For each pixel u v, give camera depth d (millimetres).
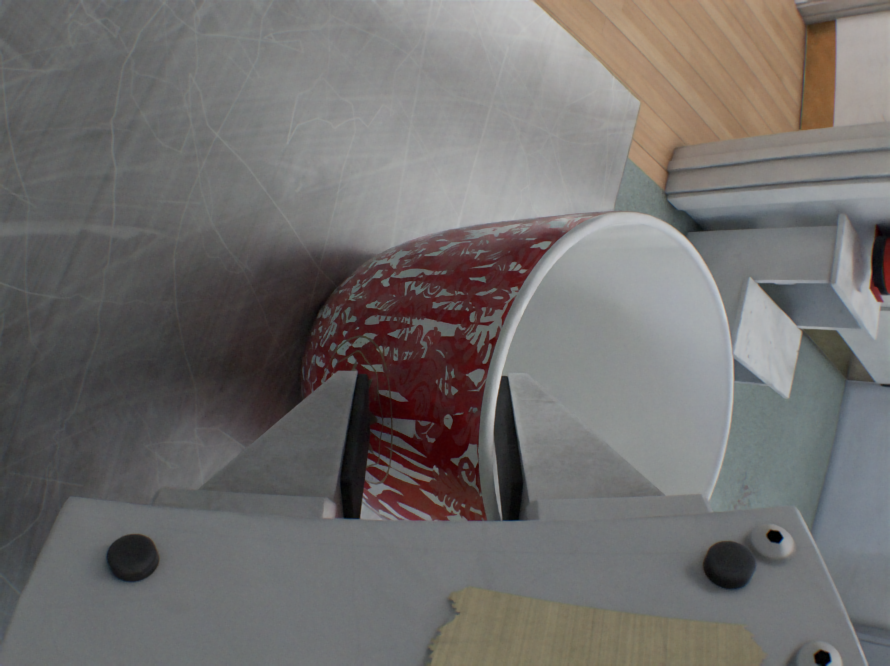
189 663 56
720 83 1984
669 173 1798
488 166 229
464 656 58
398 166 207
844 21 2310
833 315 1733
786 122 2298
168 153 164
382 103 203
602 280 177
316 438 113
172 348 167
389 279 152
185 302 169
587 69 260
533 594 65
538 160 244
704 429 164
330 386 128
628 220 131
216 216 173
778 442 2308
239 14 173
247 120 177
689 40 1874
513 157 236
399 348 134
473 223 226
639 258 159
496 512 112
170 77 163
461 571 68
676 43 1830
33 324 144
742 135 2069
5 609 136
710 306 156
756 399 2169
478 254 134
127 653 55
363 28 197
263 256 182
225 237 175
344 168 196
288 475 104
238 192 177
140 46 157
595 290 182
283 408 187
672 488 163
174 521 72
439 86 216
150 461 164
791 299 1863
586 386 198
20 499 142
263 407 183
